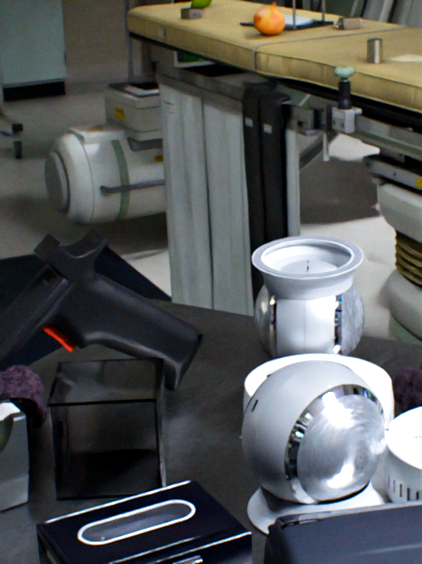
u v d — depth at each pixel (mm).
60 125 6577
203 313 1232
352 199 4898
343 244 1067
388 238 4376
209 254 3368
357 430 791
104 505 805
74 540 765
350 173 5304
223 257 3307
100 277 994
